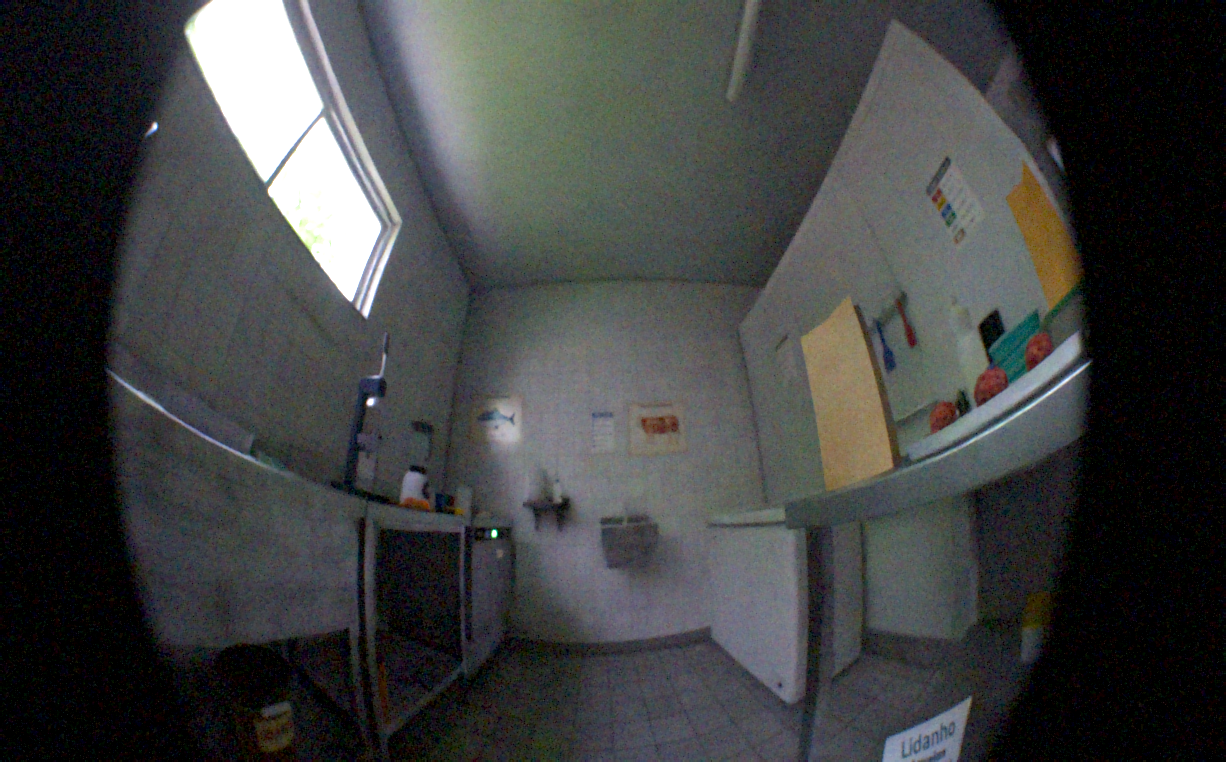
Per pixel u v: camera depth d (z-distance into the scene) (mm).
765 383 2137
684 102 1390
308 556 339
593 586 1892
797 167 1594
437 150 1521
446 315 2273
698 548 1966
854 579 809
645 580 1900
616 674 1405
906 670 347
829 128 1229
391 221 1470
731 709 841
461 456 2225
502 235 2279
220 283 263
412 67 991
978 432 69
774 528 1075
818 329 446
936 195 398
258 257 443
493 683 1187
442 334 2207
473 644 1194
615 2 915
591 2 915
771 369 2038
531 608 1824
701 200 2023
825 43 764
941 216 399
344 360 1060
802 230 1478
